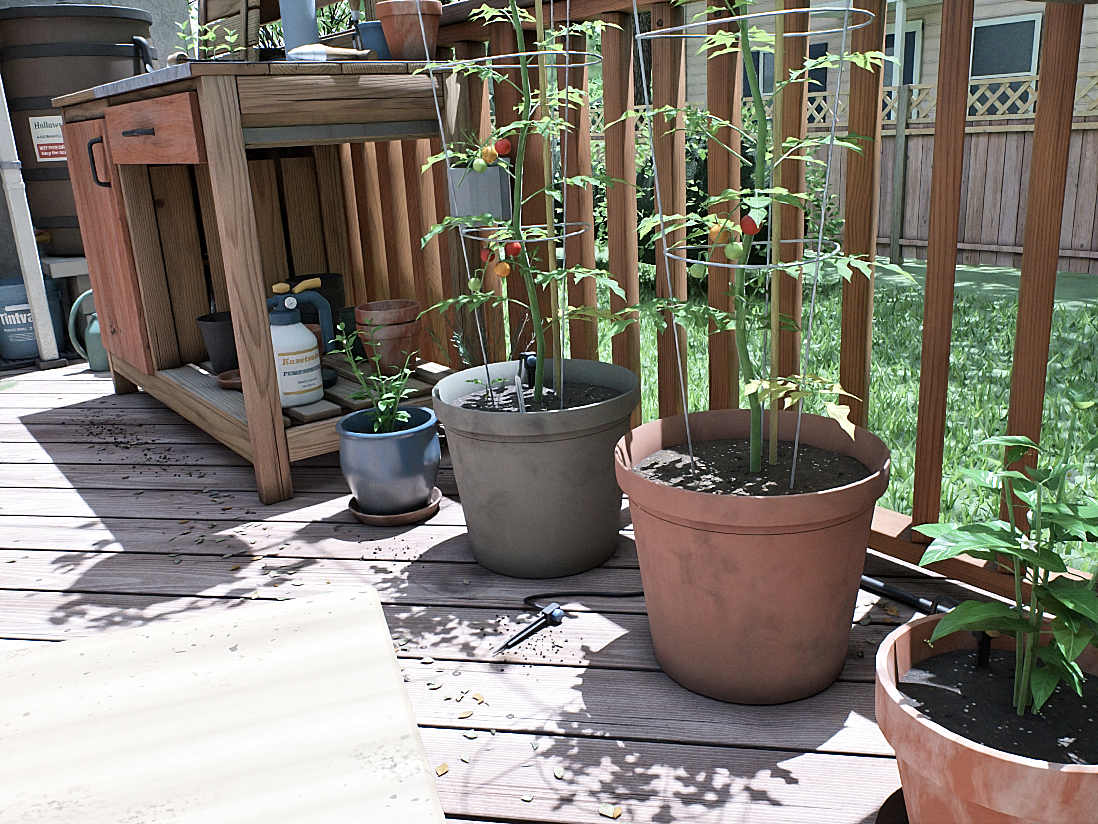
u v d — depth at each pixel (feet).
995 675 3.057
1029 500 2.736
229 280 6.225
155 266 8.126
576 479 5.133
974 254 26.369
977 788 2.589
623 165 6.151
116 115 7.368
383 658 0.716
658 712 4.090
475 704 4.215
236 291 6.219
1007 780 2.532
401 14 6.666
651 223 4.420
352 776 0.586
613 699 4.199
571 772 3.737
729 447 4.634
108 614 5.213
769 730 3.931
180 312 8.352
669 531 3.939
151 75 6.403
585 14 6.051
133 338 8.511
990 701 2.937
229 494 6.874
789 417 4.687
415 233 8.455
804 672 4.054
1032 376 4.248
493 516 5.257
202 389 7.605
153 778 0.595
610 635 4.716
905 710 2.742
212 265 8.435
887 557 5.385
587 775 3.715
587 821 3.470
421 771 0.587
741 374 17.072
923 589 5.005
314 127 6.535
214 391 7.523
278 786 0.581
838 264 3.794
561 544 5.261
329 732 0.631
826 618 3.989
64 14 10.840
